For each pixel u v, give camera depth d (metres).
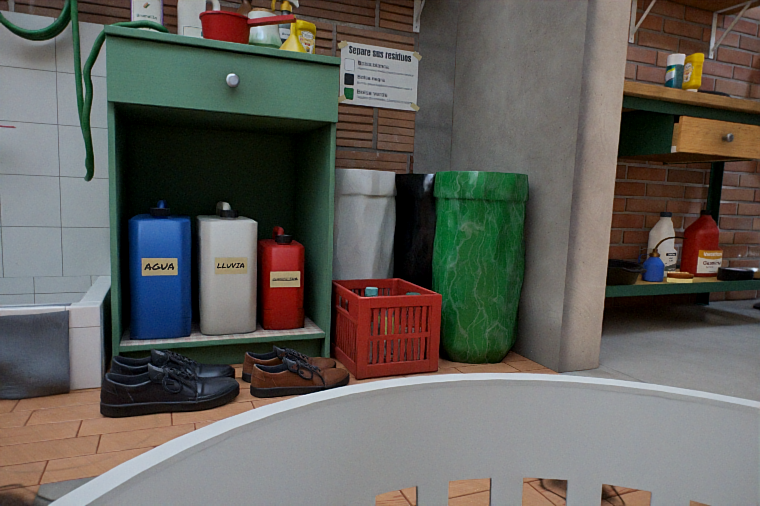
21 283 1.550
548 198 1.527
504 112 1.722
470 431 0.239
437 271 1.555
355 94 1.867
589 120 1.427
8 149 1.498
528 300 1.615
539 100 1.561
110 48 1.200
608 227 1.499
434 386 0.234
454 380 0.237
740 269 2.218
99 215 1.605
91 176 1.370
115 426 1.055
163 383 1.117
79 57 1.448
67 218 1.574
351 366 1.398
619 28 1.427
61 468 0.892
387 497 0.844
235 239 1.414
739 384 1.460
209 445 0.173
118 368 1.200
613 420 0.239
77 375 1.228
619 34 1.429
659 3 2.345
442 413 0.235
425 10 1.931
